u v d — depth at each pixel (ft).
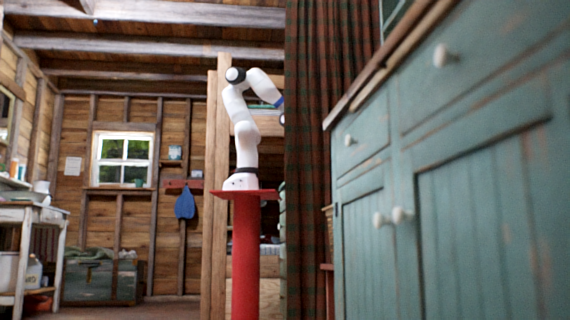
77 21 12.907
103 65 15.427
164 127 17.640
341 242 4.611
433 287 2.662
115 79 17.111
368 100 3.891
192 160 17.502
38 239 13.046
